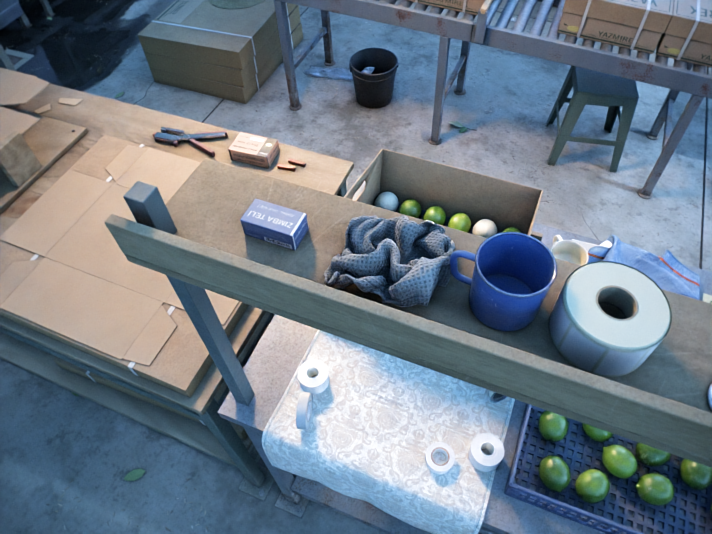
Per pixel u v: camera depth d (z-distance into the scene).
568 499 0.994
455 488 1.013
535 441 1.066
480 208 1.308
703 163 2.699
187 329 1.262
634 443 1.053
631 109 2.408
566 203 2.552
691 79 2.070
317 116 2.984
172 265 0.654
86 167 1.607
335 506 1.581
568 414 0.555
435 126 2.740
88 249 1.409
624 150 2.766
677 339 0.595
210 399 1.207
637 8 2.042
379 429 1.087
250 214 0.681
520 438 1.002
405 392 1.133
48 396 2.021
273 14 3.057
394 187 1.367
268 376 1.164
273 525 1.736
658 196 2.567
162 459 1.871
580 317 0.543
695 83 2.075
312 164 1.648
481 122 2.922
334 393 1.136
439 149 2.798
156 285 1.335
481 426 1.085
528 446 1.055
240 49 2.829
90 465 1.862
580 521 0.965
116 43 3.499
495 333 0.605
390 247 0.633
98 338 1.247
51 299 1.316
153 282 1.340
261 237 0.689
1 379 2.066
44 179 1.639
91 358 1.266
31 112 1.819
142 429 1.937
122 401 1.793
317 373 1.149
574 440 1.060
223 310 1.286
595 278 0.572
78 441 1.914
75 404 1.999
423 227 0.667
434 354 0.568
